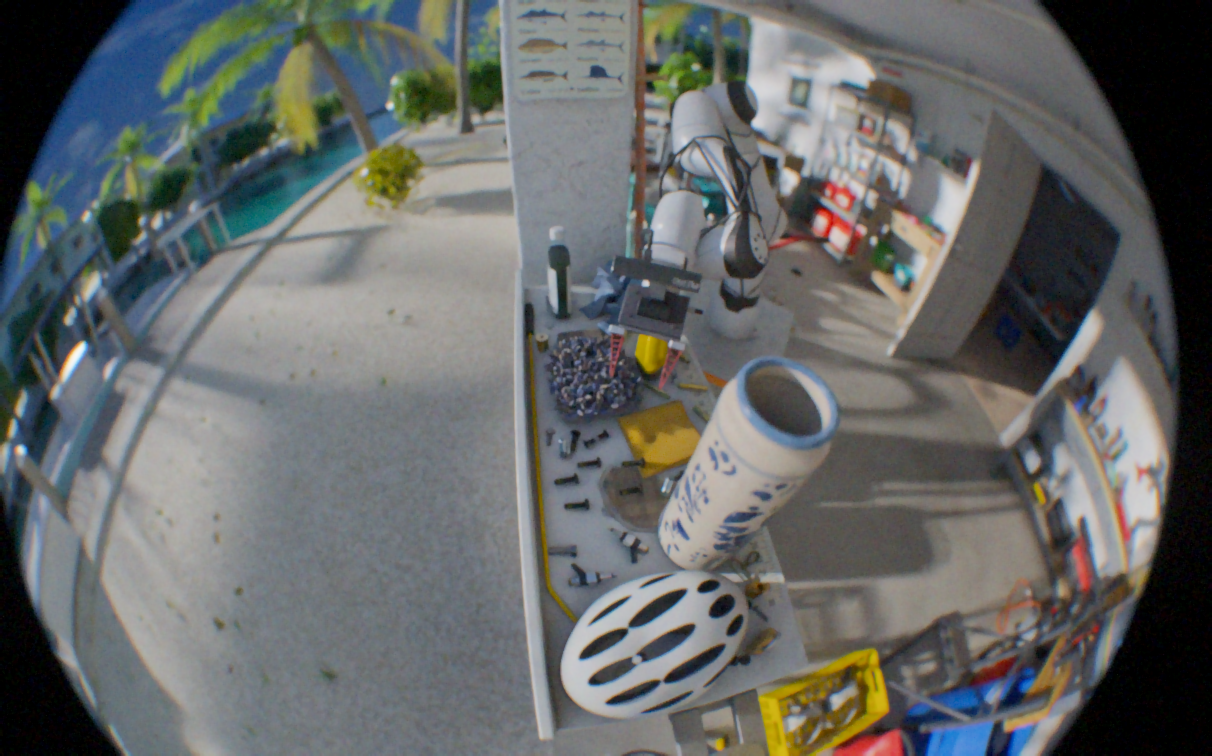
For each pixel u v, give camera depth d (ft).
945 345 6.717
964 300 5.637
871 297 8.890
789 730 2.508
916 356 7.058
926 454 5.224
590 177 2.692
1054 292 6.669
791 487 0.999
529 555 1.556
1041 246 7.373
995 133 2.542
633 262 1.604
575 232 3.046
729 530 1.256
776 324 3.604
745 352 3.298
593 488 2.001
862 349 7.251
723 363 3.196
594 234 3.083
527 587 1.454
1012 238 3.997
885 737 1.721
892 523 4.420
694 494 1.311
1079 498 2.211
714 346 3.346
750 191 1.857
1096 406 1.884
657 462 2.078
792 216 11.894
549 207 2.843
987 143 2.775
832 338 7.472
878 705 2.339
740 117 2.018
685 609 1.174
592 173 2.668
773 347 3.355
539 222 2.934
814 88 9.570
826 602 3.787
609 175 2.691
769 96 12.489
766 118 13.353
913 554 3.984
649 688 1.048
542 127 2.324
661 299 1.877
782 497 1.047
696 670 1.058
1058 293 6.772
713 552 1.440
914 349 6.878
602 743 2.834
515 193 2.709
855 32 5.393
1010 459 4.082
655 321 1.906
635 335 2.856
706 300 3.847
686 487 1.386
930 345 6.749
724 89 1.919
